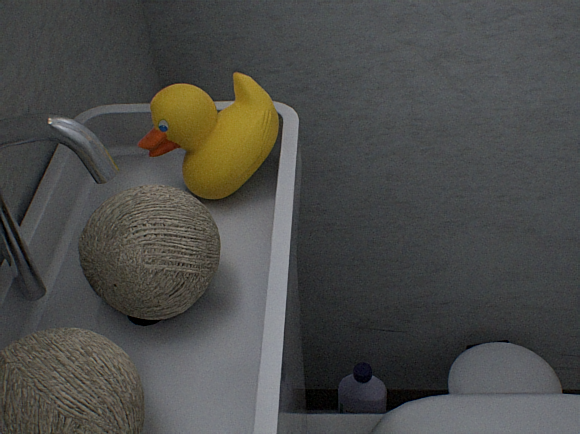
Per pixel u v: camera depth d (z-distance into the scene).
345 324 1.193
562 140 0.919
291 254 0.470
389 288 1.127
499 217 1.015
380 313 1.170
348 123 0.915
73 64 0.606
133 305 0.433
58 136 0.370
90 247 0.424
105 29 0.688
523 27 0.814
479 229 1.032
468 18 0.810
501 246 1.054
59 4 0.578
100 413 0.340
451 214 1.015
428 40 0.831
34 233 0.482
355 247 1.068
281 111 0.566
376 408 1.178
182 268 0.420
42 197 0.506
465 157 0.944
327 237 1.056
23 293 0.459
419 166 0.958
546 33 0.818
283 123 0.555
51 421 0.331
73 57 0.606
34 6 0.531
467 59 0.845
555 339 1.197
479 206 1.002
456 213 1.013
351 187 0.988
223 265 0.501
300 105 0.900
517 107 0.888
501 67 0.851
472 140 0.925
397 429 0.804
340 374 1.291
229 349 0.448
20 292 0.460
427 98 0.885
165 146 0.513
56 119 0.369
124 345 0.455
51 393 0.334
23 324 0.464
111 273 0.424
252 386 0.427
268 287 0.431
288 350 0.437
